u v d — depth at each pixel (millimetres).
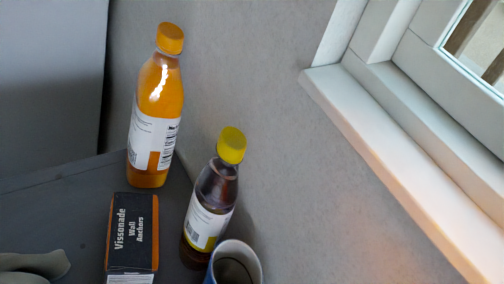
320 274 461
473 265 304
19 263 454
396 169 352
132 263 481
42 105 829
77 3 753
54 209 546
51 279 482
